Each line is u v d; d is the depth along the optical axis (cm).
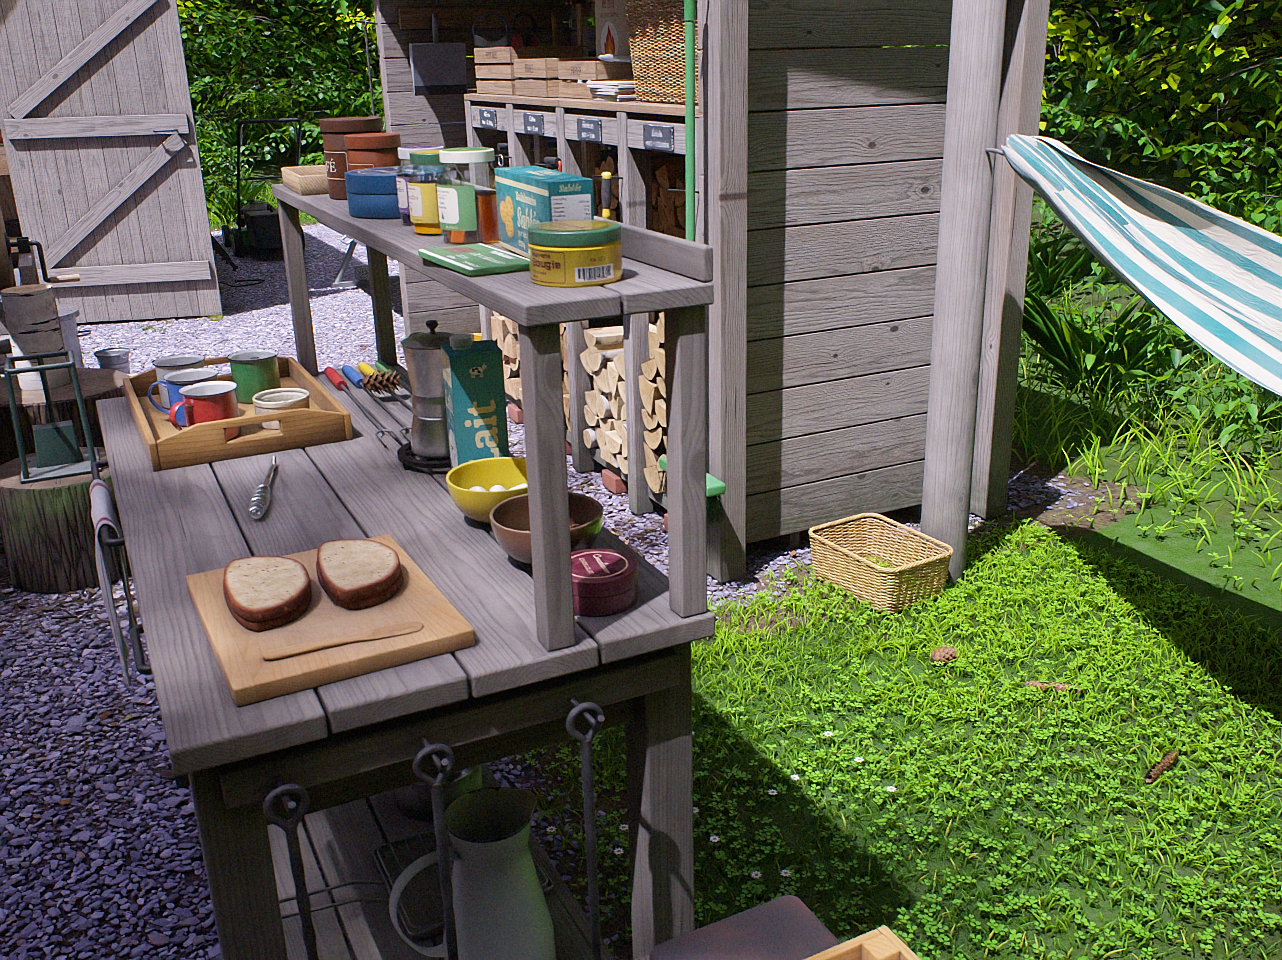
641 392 351.5
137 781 236.7
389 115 534.4
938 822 214.2
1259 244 233.4
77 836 219.8
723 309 293.2
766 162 295.5
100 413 206.1
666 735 133.5
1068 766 231.6
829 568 311.6
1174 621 286.1
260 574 128.7
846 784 228.0
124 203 636.7
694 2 268.9
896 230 319.8
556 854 213.0
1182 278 235.3
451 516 156.2
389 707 113.1
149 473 175.3
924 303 331.6
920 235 323.9
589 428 400.9
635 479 362.4
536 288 114.2
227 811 112.0
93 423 356.0
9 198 842.9
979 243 284.6
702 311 116.2
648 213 387.2
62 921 200.1
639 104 317.5
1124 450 403.5
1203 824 212.2
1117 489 379.8
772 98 291.0
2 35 599.3
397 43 526.0
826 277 315.7
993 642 281.2
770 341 312.0
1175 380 476.3
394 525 153.7
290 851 109.7
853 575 303.0
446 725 118.0
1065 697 255.8
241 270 812.8
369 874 171.0
